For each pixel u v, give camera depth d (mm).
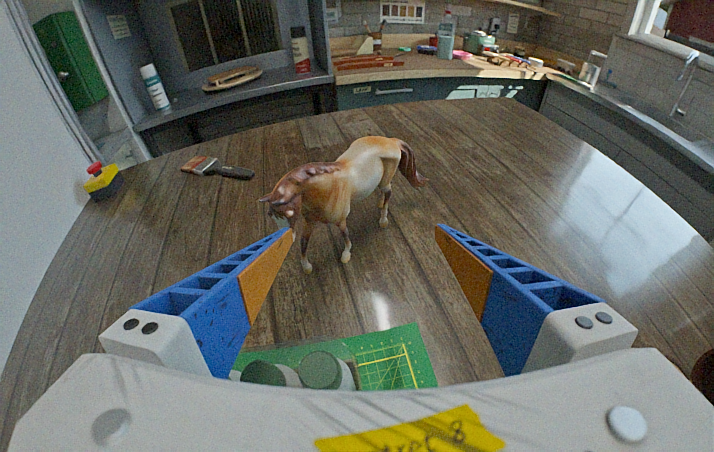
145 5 760
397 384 202
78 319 245
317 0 771
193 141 1440
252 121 1522
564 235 306
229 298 75
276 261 119
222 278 77
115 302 268
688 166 523
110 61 626
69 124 395
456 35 1383
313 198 207
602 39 993
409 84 1023
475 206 359
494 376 197
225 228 358
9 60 217
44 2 360
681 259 242
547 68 1176
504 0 1089
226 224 364
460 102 670
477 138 509
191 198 418
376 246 319
